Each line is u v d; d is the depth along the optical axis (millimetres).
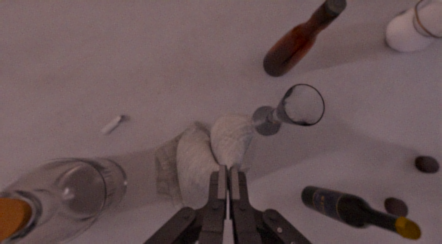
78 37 445
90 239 393
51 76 423
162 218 420
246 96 500
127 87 447
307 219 481
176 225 124
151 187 425
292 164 496
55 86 422
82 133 417
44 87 418
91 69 439
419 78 607
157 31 481
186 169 282
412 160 561
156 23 483
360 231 502
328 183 506
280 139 500
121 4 474
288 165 493
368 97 569
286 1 566
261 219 133
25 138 399
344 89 559
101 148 419
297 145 506
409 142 568
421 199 546
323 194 423
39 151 400
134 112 441
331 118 537
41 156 399
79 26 449
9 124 399
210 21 512
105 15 463
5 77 410
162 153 415
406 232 296
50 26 438
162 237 118
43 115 410
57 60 430
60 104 418
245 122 249
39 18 437
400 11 631
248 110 495
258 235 114
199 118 468
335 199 389
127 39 464
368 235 504
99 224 399
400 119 575
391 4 629
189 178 272
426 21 529
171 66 474
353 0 608
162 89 461
